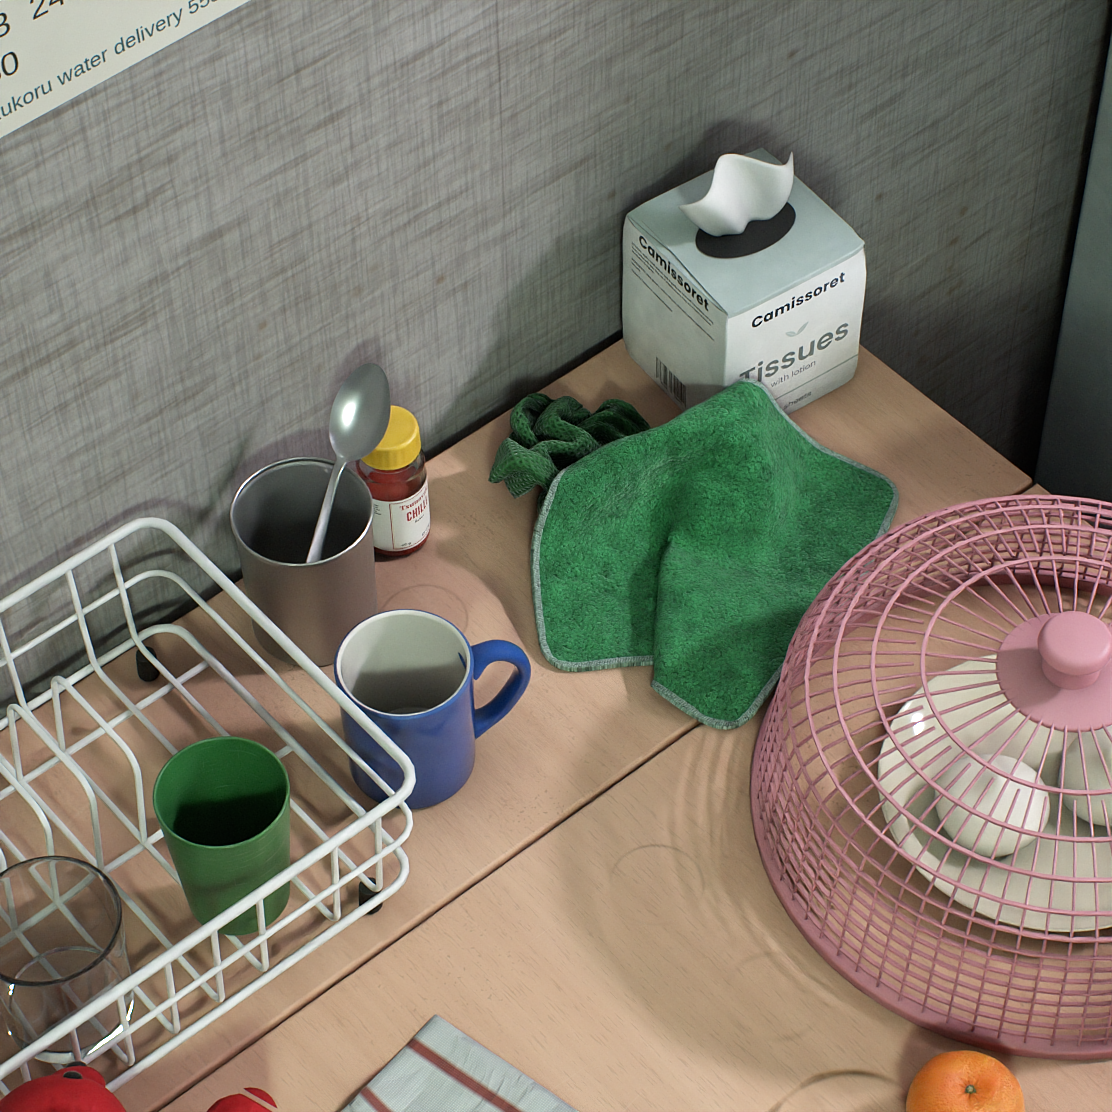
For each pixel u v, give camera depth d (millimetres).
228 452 1750
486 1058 1586
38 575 1698
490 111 1722
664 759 1715
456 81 1683
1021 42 2096
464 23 1656
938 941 1549
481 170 1751
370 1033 1598
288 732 1729
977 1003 1569
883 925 1641
